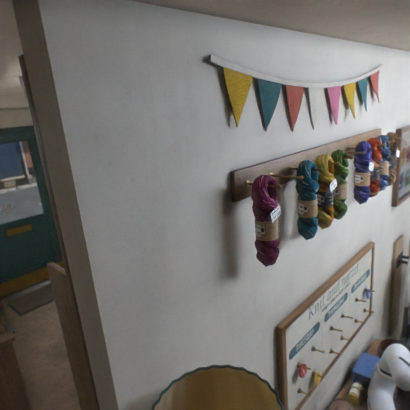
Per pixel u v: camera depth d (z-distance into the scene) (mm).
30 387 2887
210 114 803
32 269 4641
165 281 763
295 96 1037
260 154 966
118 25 609
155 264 737
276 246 903
